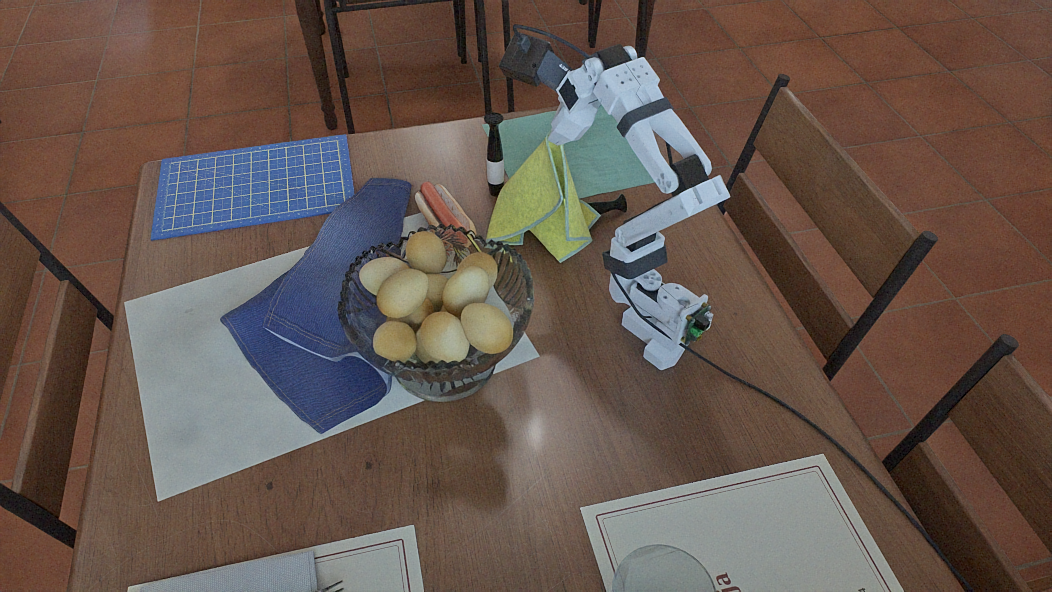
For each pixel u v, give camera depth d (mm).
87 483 759
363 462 772
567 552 706
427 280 755
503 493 748
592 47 2825
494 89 2636
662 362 841
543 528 723
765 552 705
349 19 2986
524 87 2644
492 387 836
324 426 797
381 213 995
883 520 727
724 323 899
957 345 1845
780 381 841
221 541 715
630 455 777
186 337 886
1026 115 2519
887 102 2574
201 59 2780
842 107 2554
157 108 2560
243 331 864
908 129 2465
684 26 2940
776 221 1092
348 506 739
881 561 698
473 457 776
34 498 819
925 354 1827
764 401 822
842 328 967
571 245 965
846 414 812
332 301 901
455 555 705
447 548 709
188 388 836
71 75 2706
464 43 2678
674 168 706
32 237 963
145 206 1048
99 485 755
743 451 780
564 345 877
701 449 781
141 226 1020
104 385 842
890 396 1743
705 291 935
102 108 2561
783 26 2938
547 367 855
